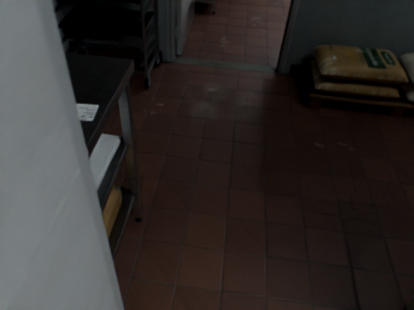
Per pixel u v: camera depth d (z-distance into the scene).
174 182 2.055
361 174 2.180
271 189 2.054
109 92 1.108
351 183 2.120
